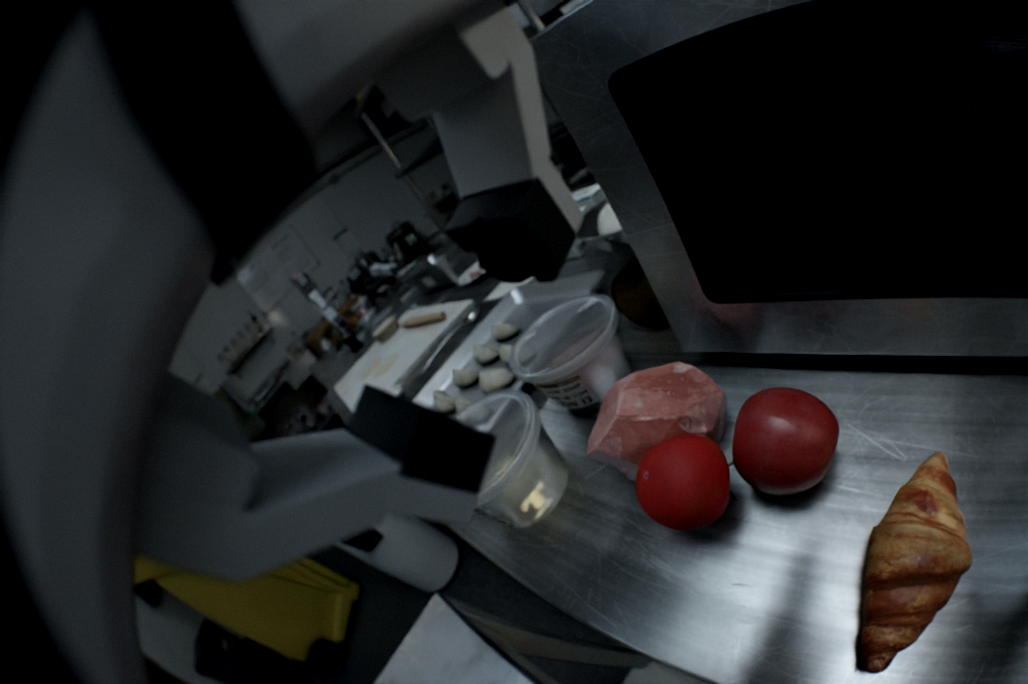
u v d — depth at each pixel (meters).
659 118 0.194
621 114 0.198
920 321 0.186
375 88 0.932
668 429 0.252
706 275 0.267
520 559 0.268
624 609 0.202
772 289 0.257
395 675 0.251
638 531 0.245
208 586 0.684
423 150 1.057
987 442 0.146
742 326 0.279
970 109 0.098
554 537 0.272
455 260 1.085
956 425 0.170
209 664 0.596
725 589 0.184
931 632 0.097
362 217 3.822
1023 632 0.054
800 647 0.135
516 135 0.051
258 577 0.954
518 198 0.054
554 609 1.044
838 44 0.112
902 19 0.082
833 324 0.231
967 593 0.098
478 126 0.052
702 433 0.255
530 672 0.245
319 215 3.382
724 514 0.225
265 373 2.967
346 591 1.344
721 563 0.199
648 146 0.209
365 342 1.468
